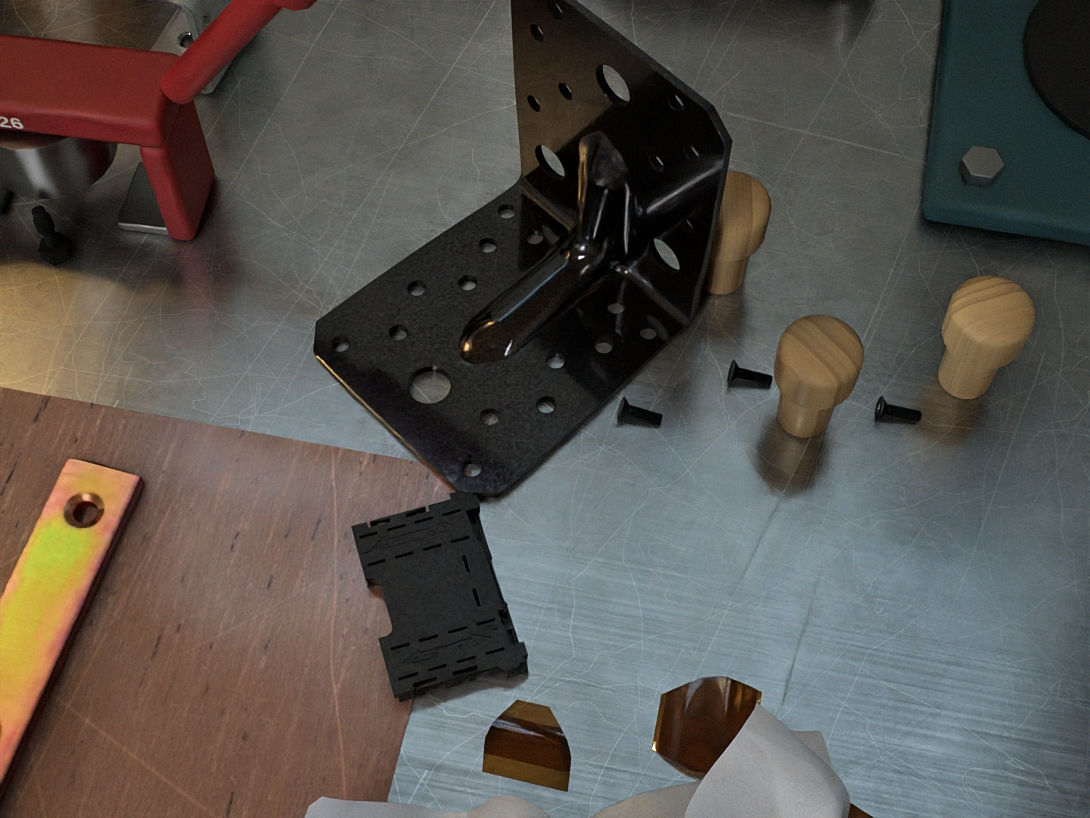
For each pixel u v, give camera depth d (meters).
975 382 0.510
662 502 0.502
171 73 0.494
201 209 0.553
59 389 0.523
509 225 0.552
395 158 0.571
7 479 0.506
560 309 0.532
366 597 0.486
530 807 0.429
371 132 0.577
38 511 0.500
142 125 0.499
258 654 0.476
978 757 0.462
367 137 0.575
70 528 0.491
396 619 0.474
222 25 0.470
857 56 0.595
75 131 0.505
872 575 0.490
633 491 0.504
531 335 0.528
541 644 0.479
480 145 0.574
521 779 0.458
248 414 0.518
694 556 0.493
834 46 0.597
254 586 0.487
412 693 0.466
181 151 0.524
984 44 0.581
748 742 0.374
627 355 0.526
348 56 0.595
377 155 0.571
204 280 0.544
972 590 0.488
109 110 0.499
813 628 0.481
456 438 0.509
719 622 0.482
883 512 0.501
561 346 0.527
